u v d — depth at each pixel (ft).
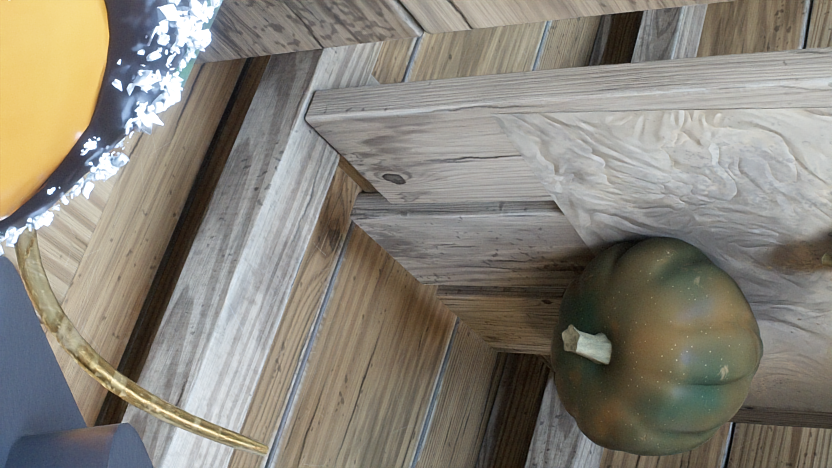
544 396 2.832
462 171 1.972
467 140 1.879
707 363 1.829
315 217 2.000
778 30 3.483
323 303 2.555
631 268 1.916
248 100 2.368
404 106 1.862
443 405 2.895
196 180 2.265
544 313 2.402
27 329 0.277
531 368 3.062
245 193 1.936
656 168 1.789
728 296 1.872
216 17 1.800
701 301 1.856
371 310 2.676
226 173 1.988
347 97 1.941
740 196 1.789
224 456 1.819
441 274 2.376
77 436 0.256
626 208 1.922
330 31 1.747
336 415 2.572
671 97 1.620
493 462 2.974
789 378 2.336
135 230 2.129
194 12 0.461
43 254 1.665
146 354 2.145
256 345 1.881
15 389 0.263
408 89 1.877
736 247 1.931
